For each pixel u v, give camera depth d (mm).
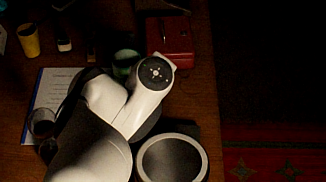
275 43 2627
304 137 2117
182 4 1635
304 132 2139
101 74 832
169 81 813
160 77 805
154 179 898
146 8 1573
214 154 1173
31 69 1404
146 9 1576
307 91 2344
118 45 1465
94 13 1616
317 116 2217
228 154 2051
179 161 930
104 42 1498
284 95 2323
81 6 1648
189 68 1402
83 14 1612
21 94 1326
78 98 715
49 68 1403
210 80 1370
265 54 2555
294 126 2168
